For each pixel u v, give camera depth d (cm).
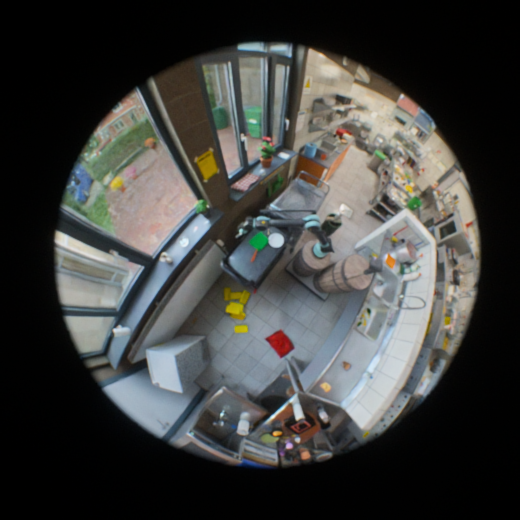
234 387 147.8
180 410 80.2
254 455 40.1
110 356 63.4
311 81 71.5
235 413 79.5
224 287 201.2
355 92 211.7
